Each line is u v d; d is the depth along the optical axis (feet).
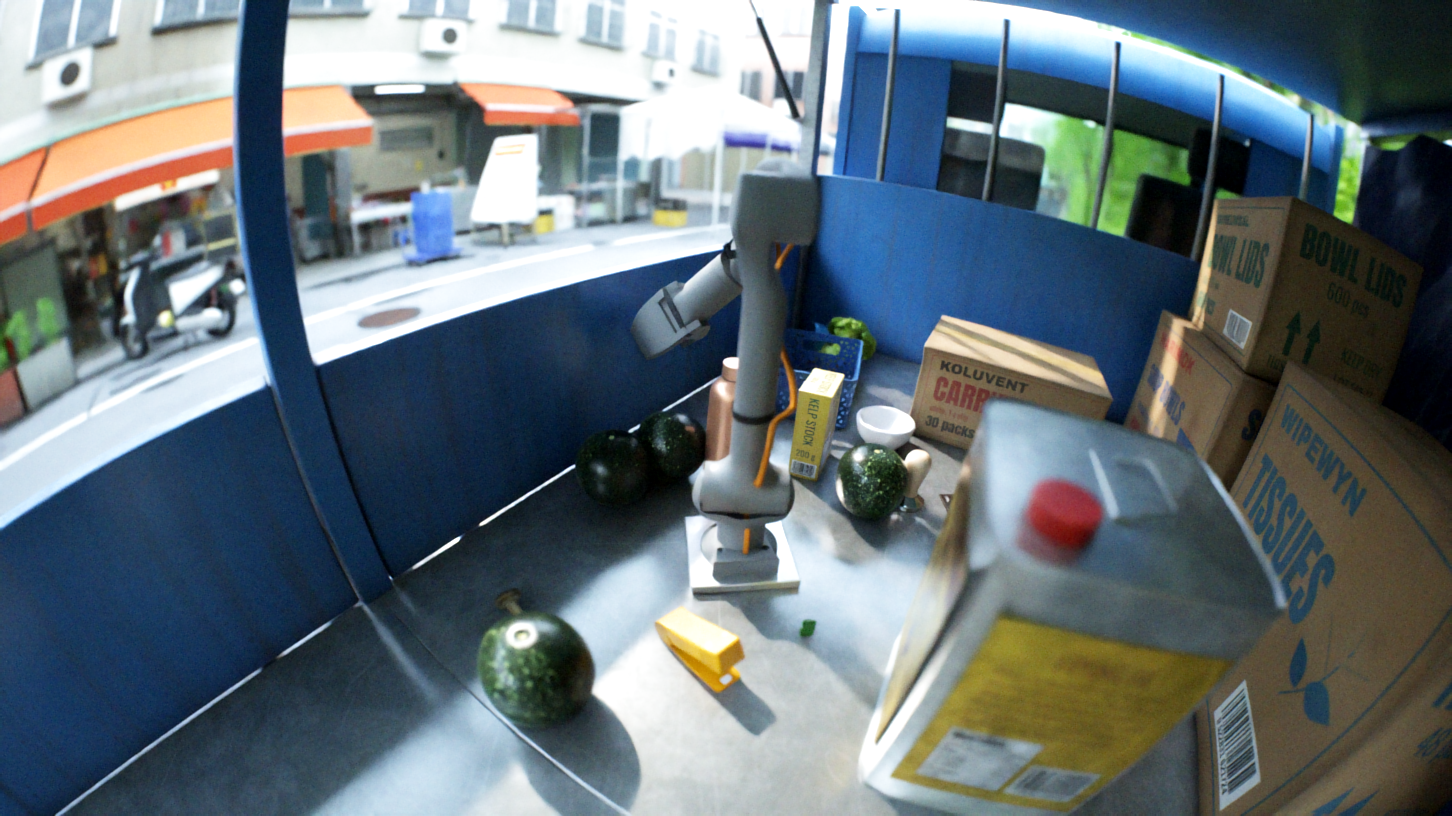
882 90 4.160
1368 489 0.765
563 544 2.207
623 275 2.670
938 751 1.068
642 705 1.527
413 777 1.090
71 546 0.506
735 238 1.454
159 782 0.559
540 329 2.263
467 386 1.973
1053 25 3.192
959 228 4.050
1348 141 5.771
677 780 1.286
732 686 1.637
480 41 23.946
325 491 1.432
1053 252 3.710
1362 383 1.339
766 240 1.433
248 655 1.146
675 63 40.039
